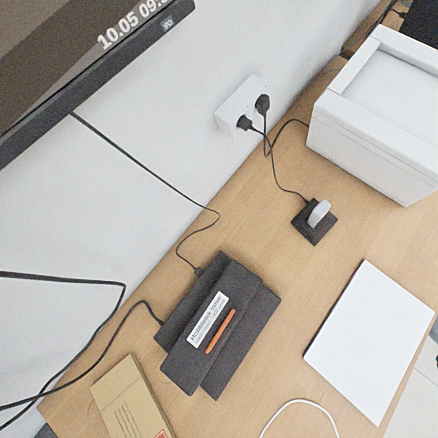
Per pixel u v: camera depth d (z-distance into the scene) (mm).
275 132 943
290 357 685
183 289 751
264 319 679
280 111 927
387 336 687
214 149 680
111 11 211
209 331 621
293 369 675
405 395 1236
